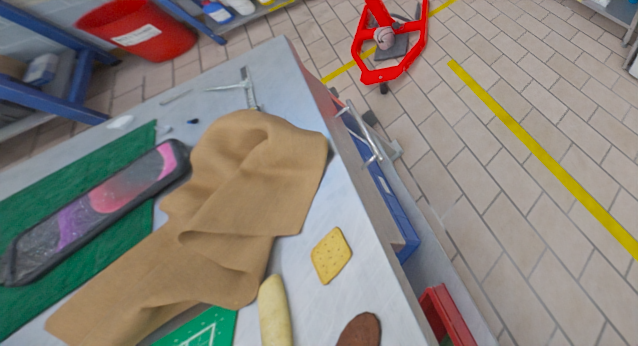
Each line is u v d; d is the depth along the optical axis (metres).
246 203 0.372
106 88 1.468
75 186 0.423
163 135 0.484
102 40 1.540
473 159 1.184
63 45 1.448
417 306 0.345
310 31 1.764
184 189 0.399
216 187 0.415
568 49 1.629
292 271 0.352
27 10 1.318
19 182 0.431
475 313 0.679
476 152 1.205
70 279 0.346
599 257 0.946
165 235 0.378
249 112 0.450
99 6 1.449
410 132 1.274
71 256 0.362
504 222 1.021
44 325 0.309
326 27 1.789
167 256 0.361
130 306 0.289
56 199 0.410
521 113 1.336
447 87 1.448
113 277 0.340
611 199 1.070
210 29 1.619
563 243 0.974
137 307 0.286
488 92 1.423
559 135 1.256
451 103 1.380
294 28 1.786
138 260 0.352
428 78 1.491
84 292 0.329
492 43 1.671
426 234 0.793
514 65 1.548
